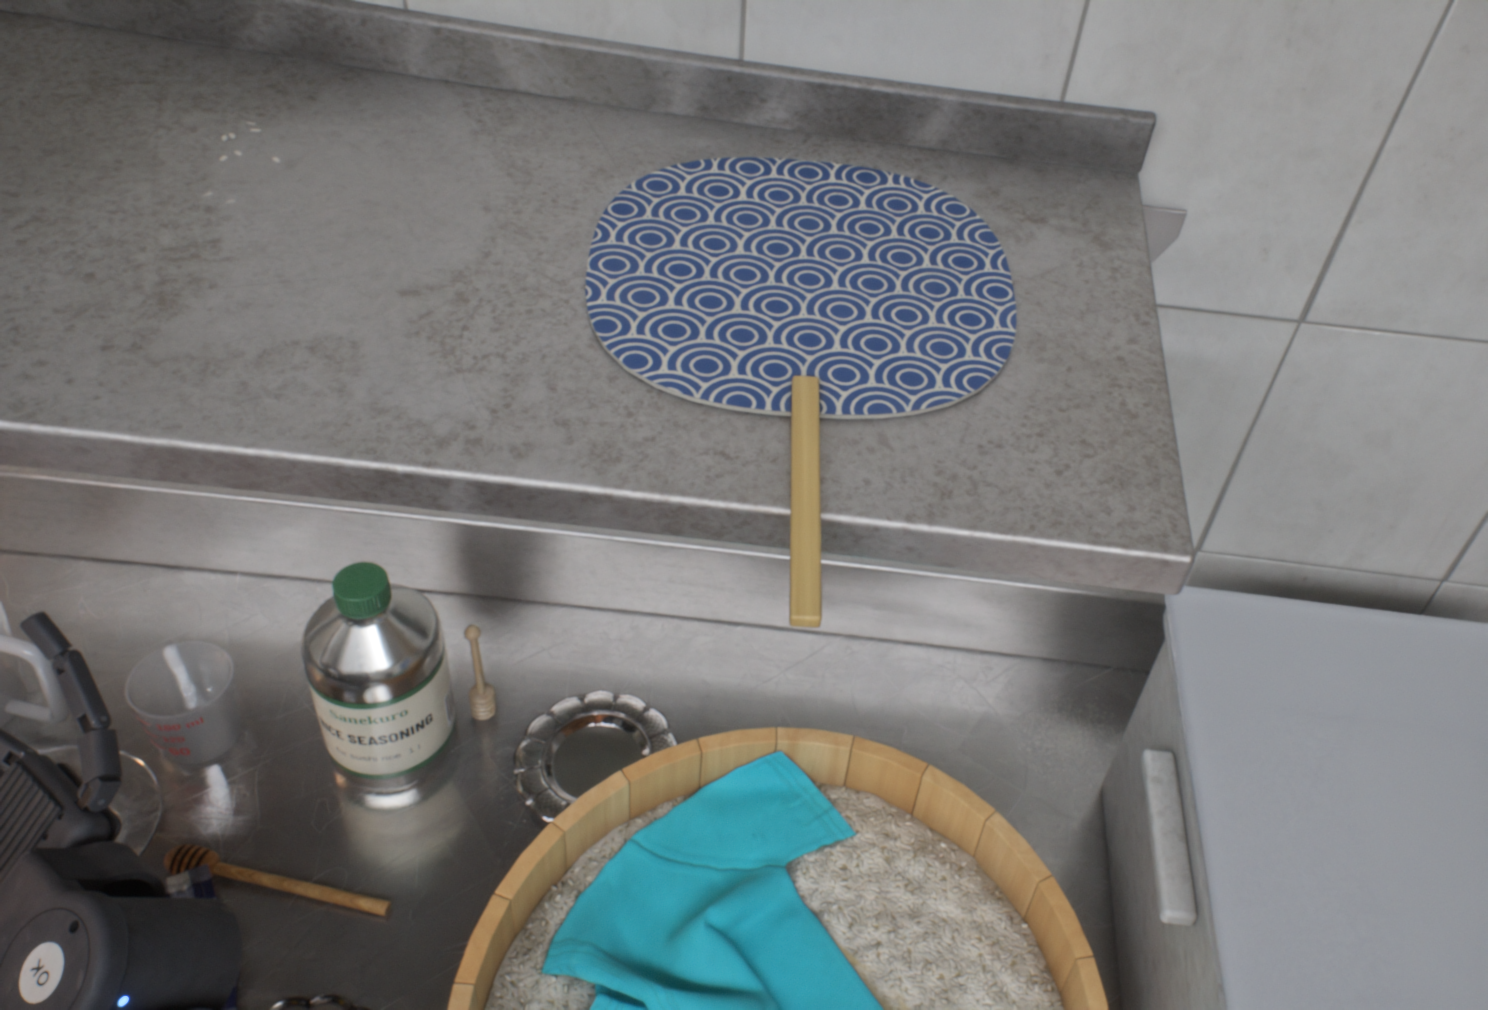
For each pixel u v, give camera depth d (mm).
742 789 1049
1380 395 1029
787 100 862
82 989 781
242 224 751
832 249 791
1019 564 665
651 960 945
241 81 843
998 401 720
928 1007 953
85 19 859
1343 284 959
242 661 1156
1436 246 934
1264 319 986
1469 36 830
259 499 1150
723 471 662
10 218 732
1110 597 1177
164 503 1157
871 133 875
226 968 853
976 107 858
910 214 824
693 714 1162
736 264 771
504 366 697
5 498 1162
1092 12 829
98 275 710
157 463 648
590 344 716
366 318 710
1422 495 1100
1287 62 845
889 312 756
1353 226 925
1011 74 859
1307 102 863
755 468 666
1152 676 1032
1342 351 1001
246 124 814
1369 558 1156
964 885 1017
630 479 652
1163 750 983
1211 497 1116
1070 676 1234
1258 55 843
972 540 655
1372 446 1066
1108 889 1094
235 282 718
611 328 720
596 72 857
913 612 1207
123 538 1191
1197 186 909
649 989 902
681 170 830
